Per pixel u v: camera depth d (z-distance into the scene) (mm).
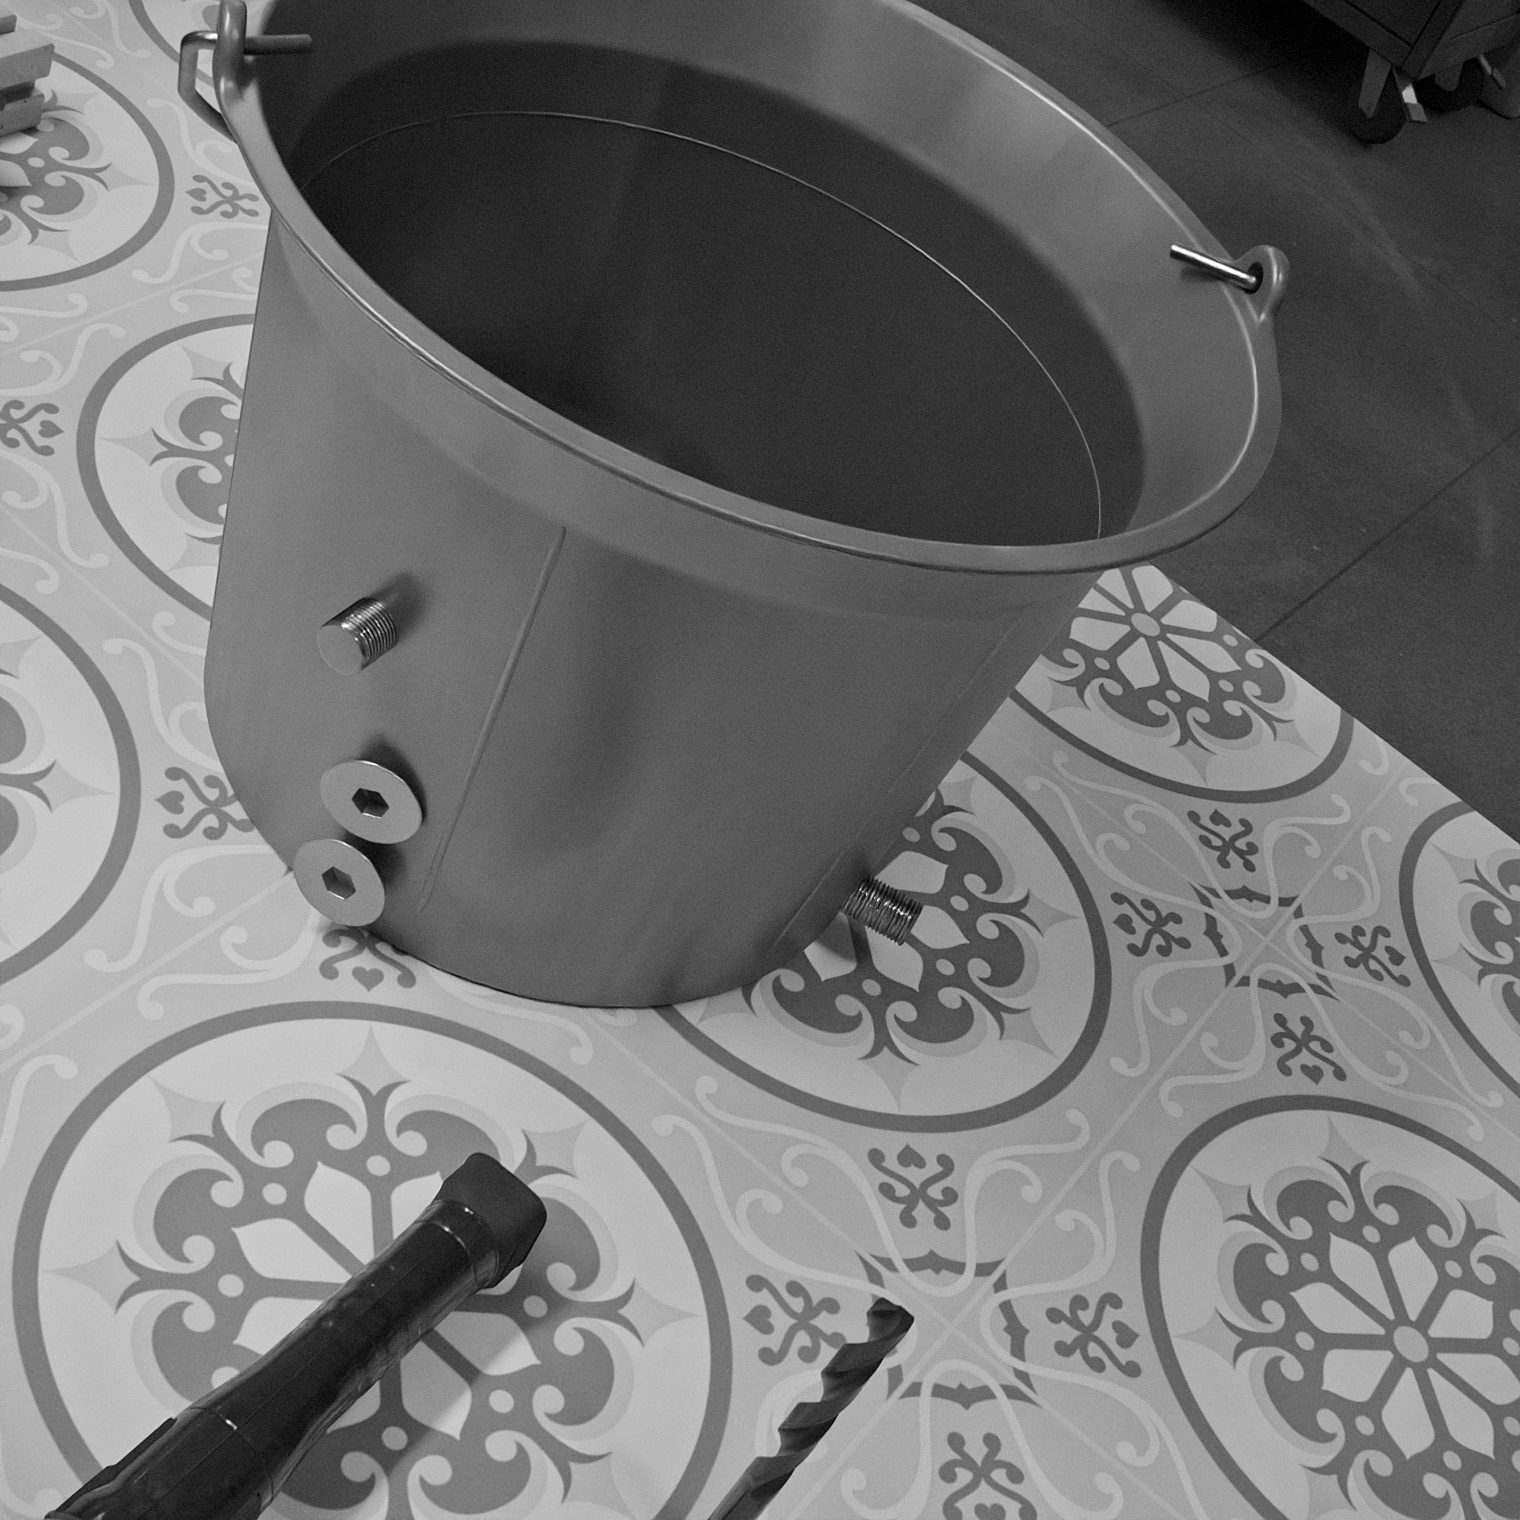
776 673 589
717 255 797
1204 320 692
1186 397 681
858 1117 715
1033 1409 660
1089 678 918
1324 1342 717
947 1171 713
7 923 651
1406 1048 831
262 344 627
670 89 758
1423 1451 700
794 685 594
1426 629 2783
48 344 835
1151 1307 703
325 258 534
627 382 830
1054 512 732
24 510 770
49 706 714
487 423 538
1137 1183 737
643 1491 598
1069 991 789
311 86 646
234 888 690
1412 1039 835
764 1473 548
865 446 810
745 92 760
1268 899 862
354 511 598
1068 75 3556
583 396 832
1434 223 3681
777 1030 729
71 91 955
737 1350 639
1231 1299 717
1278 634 2654
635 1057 701
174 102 976
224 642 697
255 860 701
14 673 718
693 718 601
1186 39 3847
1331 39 4112
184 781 712
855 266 786
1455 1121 812
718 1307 647
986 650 615
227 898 687
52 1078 621
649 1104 690
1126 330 716
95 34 993
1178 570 2671
